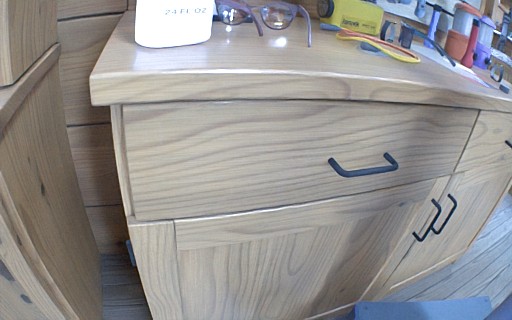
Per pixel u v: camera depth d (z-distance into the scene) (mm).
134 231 356
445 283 1001
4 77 323
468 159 546
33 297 410
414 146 443
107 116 713
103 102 248
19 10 313
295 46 394
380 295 815
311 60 341
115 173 810
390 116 387
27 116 403
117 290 854
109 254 969
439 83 389
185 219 374
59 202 567
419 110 401
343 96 330
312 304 672
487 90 477
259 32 406
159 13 286
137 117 279
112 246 958
